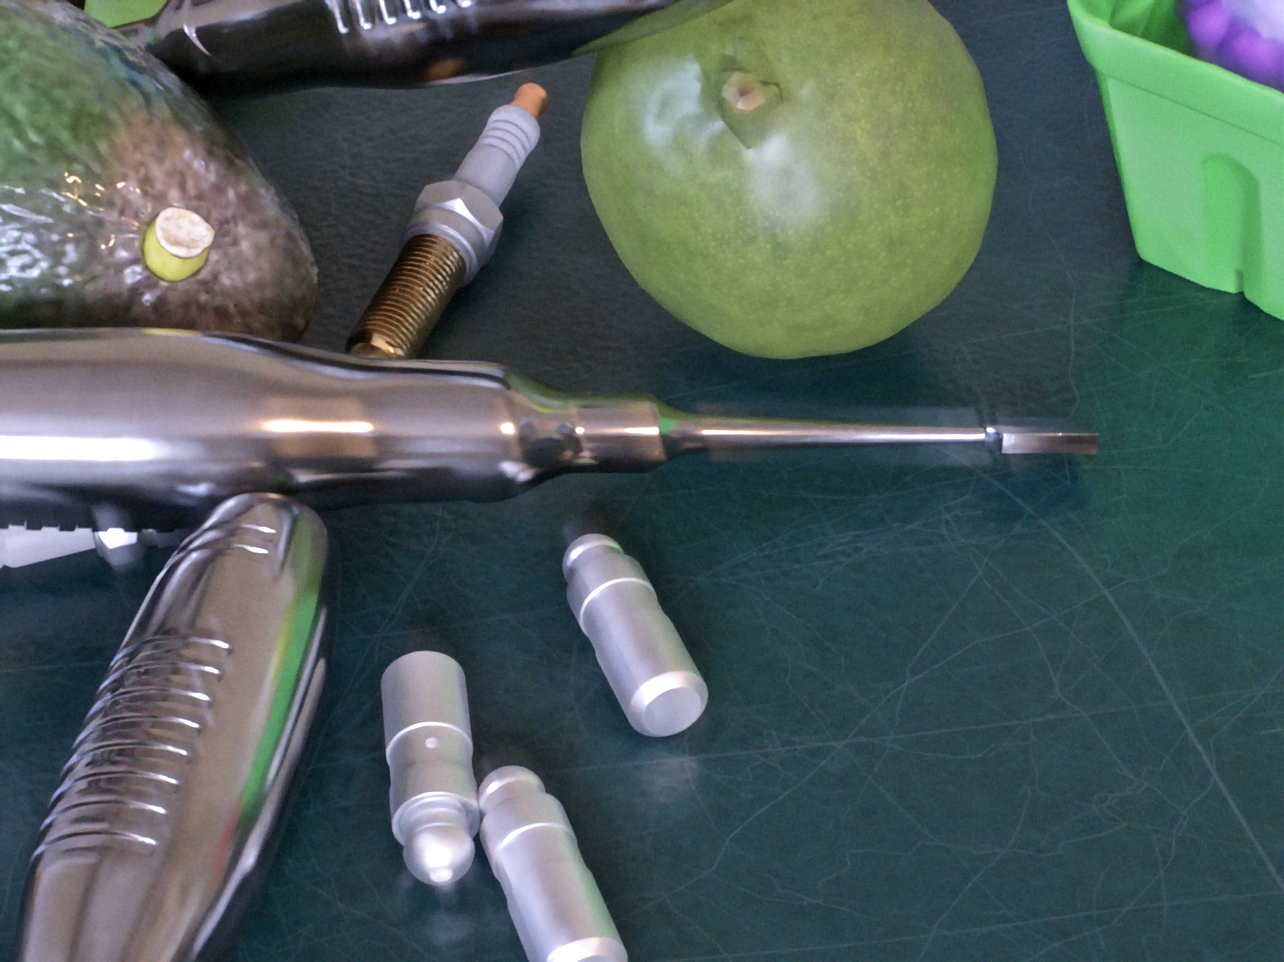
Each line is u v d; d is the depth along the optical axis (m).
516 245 0.510
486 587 0.445
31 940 0.365
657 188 0.442
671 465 0.465
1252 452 0.467
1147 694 0.428
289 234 0.456
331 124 0.539
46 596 0.444
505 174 0.508
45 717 0.425
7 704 0.427
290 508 0.413
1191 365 0.483
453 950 0.393
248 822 0.379
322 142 0.534
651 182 0.442
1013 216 0.515
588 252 0.508
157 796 0.373
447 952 0.392
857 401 0.477
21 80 0.435
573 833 0.397
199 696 0.384
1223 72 0.456
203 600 0.396
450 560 0.449
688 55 0.438
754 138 0.433
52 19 0.446
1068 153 0.529
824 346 0.460
